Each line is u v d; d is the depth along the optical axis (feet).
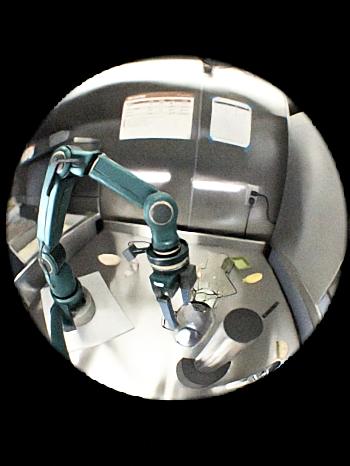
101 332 0.999
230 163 2.329
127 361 0.818
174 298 1.600
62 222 0.850
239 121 1.973
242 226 2.738
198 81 1.716
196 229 2.895
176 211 0.673
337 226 0.818
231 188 2.499
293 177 1.821
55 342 0.261
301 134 1.311
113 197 2.865
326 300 0.766
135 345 0.997
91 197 2.760
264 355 0.821
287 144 1.934
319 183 1.150
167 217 0.661
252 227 2.714
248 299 1.588
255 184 2.393
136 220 2.994
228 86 1.669
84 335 0.899
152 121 2.179
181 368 0.683
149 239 2.776
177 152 2.385
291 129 1.563
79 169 0.605
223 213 2.698
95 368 0.633
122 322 1.168
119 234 2.829
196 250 2.577
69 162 0.547
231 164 2.333
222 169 2.394
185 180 2.564
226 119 2.002
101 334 0.979
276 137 1.941
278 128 1.845
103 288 1.519
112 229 2.897
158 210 0.642
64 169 0.587
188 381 0.583
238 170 2.353
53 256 0.801
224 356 0.457
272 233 2.692
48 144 2.465
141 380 0.656
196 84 1.758
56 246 0.878
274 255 2.393
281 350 0.772
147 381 0.657
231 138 2.139
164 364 0.852
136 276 1.864
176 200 2.728
